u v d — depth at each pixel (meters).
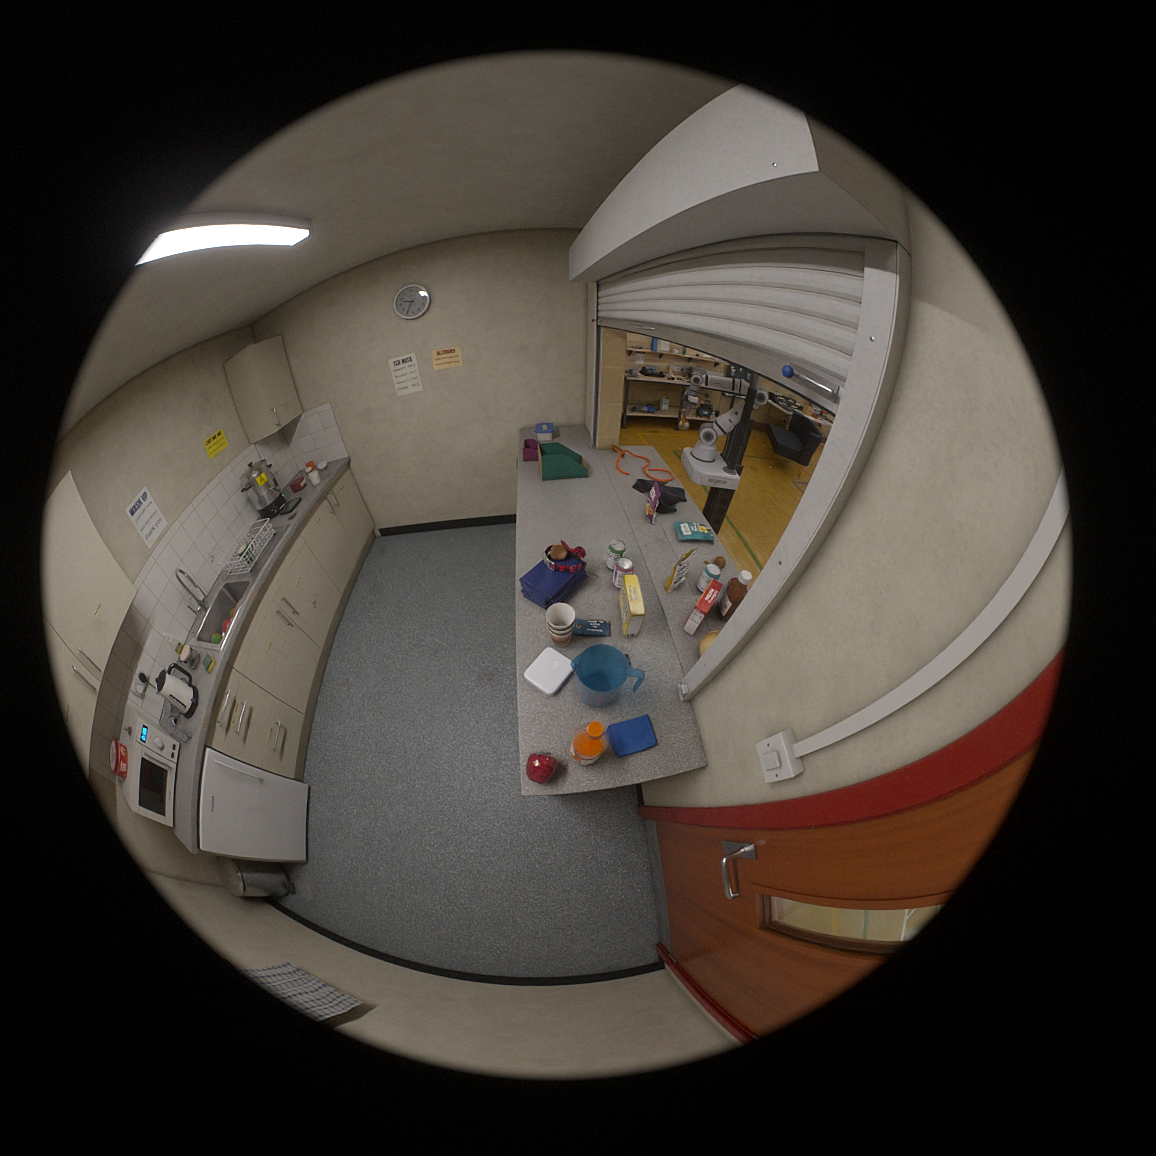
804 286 0.186
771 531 2.674
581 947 0.612
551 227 1.034
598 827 1.134
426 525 2.677
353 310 1.228
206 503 1.001
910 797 0.086
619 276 0.818
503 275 1.279
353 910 0.587
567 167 0.369
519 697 0.796
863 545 0.244
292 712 1.214
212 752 0.518
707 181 0.114
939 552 0.128
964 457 0.075
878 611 0.219
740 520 2.789
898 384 0.133
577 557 1.042
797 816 0.267
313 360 1.393
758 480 3.410
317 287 0.990
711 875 0.468
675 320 0.557
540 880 0.926
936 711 0.103
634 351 3.928
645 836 1.075
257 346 0.948
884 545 0.209
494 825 1.141
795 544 0.346
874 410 0.169
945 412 0.083
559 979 0.428
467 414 1.984
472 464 2.294
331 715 1.479
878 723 0.188
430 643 1.909
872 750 0.183
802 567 0.353
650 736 0.694
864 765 0.187
